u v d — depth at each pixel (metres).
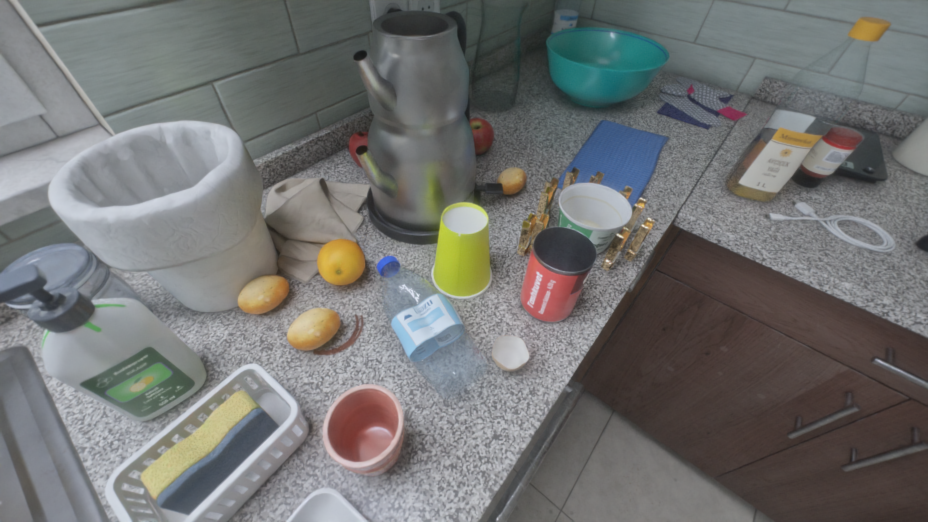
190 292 0.452
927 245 0.587
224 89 0.559
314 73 0.656
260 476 0.349
